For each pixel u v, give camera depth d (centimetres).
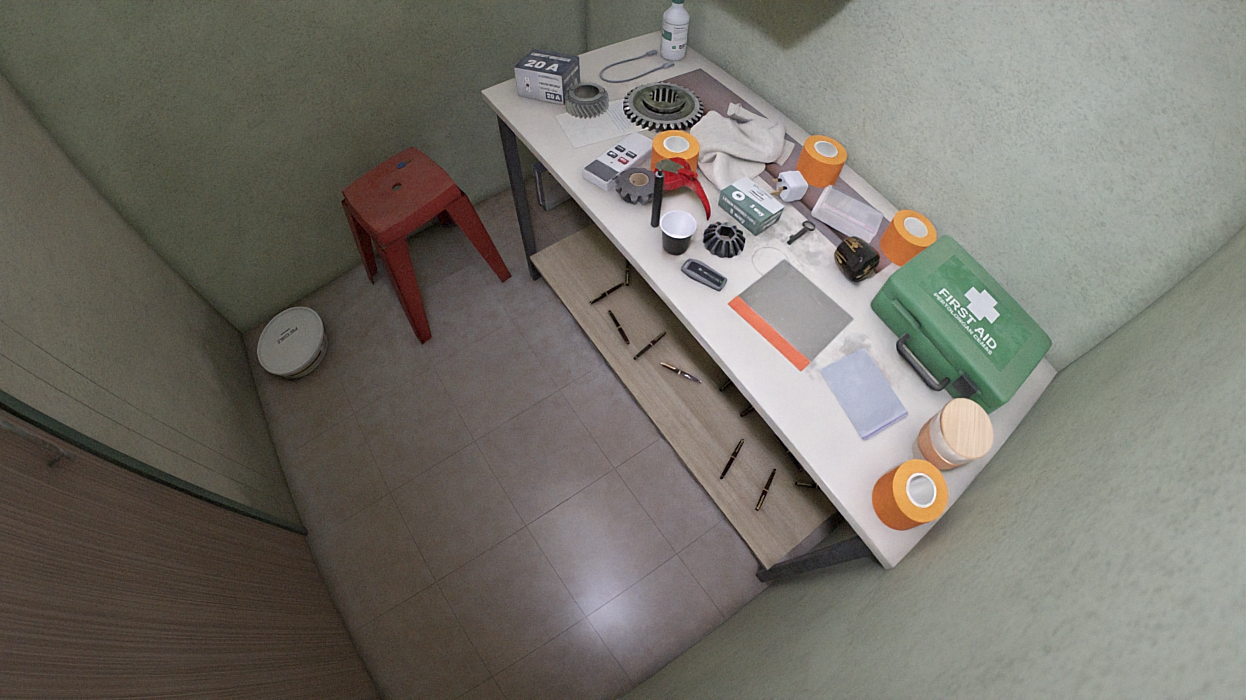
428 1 119.7
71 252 74.8
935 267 79.8
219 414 117.8
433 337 164.8
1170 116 45.1
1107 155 56.2
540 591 130.3
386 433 148.7
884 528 68.4
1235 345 29.0
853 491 70.9
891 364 81.0
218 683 63.2
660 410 141.4
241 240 137.0
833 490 70.9
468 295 172.8
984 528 51.2
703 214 94.2
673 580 133.1
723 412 141.7
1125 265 61.3
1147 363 45.7
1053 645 23.9
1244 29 30.5
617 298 157.7
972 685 27.3
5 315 50.2
